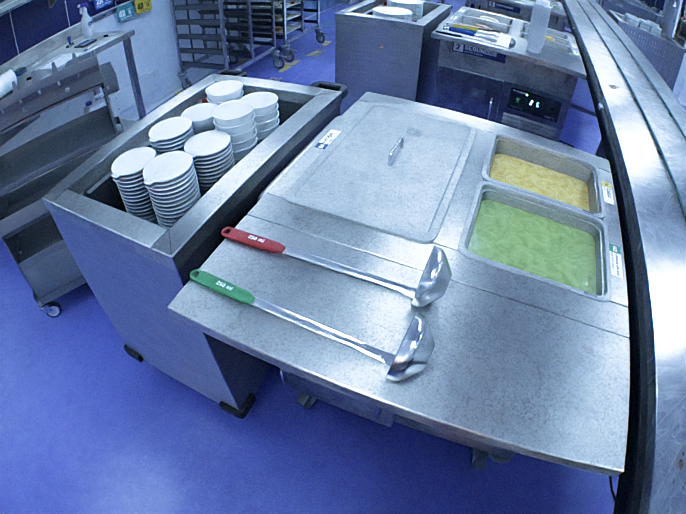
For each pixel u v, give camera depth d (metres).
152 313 0.999
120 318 1.174
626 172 1.038
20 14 1.614
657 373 0.582
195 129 1.117
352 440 1.392
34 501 1.046
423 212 0.848
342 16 2.031
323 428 1.420
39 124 2.146
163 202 0.907
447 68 2.159
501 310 0.680
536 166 1.096
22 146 1.391
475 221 0.893
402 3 2.197
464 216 0.845
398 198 0.876
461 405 0.561
